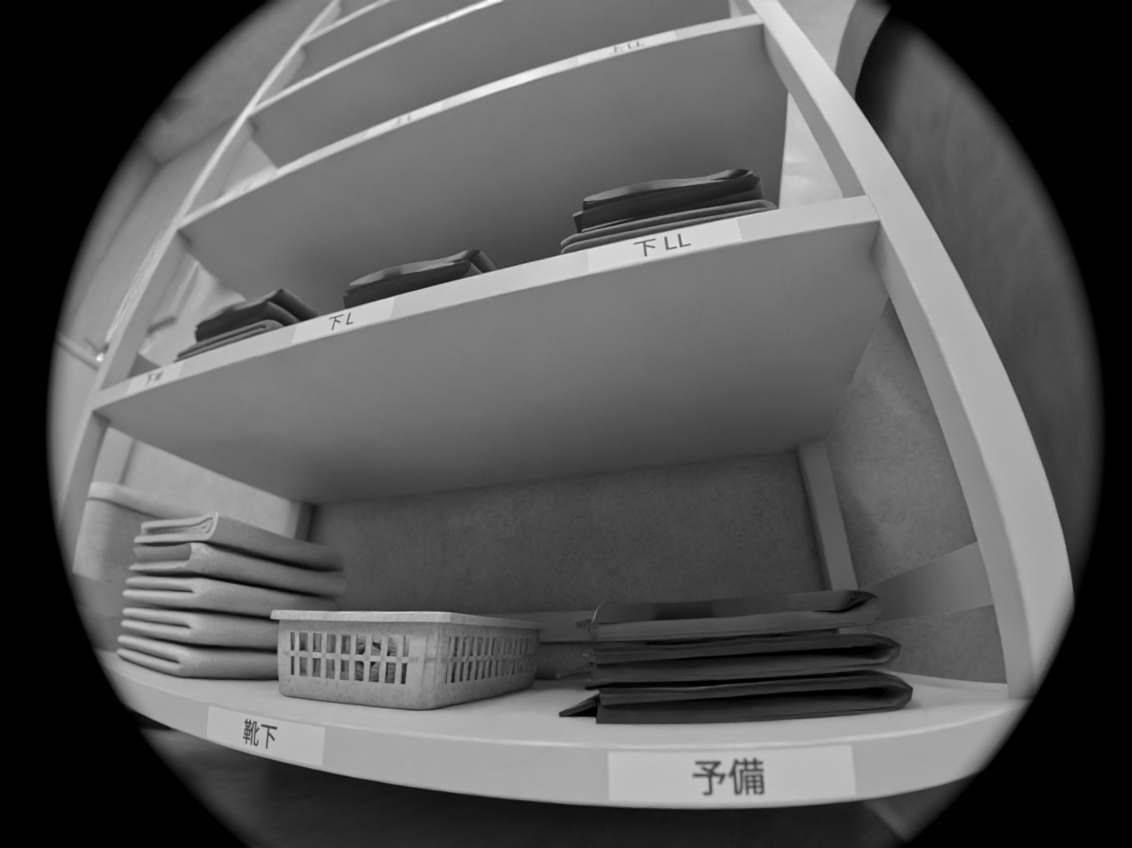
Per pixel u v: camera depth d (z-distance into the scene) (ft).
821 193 2.740
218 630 1.383
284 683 1.142
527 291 1.137
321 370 1.431
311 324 1.323
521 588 2.248
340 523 2.712
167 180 6.893
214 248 2.196
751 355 1.410
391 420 1.762
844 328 1.287
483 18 2.158
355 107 2.550
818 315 1.235
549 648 2.095
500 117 1.710
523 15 2.155
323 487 2.484
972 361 0.758
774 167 1.914
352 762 0.772
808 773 0.593
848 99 1.113
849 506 1.985
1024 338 1.125
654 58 1.514
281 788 1.612
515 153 1.856
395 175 1.920
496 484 2.481
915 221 0.906
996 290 1.214
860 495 1.990
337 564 1.979
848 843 1.065
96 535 2.011
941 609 1.028
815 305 1.197
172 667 1.249
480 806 1.619
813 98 1.150
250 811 1.282
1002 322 1.216
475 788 0.704
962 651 1.623
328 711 0.953
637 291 1.145
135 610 1.409
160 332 4.444
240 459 2.099
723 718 0.818
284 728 0.832
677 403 1.685
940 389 0.807
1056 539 0.605
